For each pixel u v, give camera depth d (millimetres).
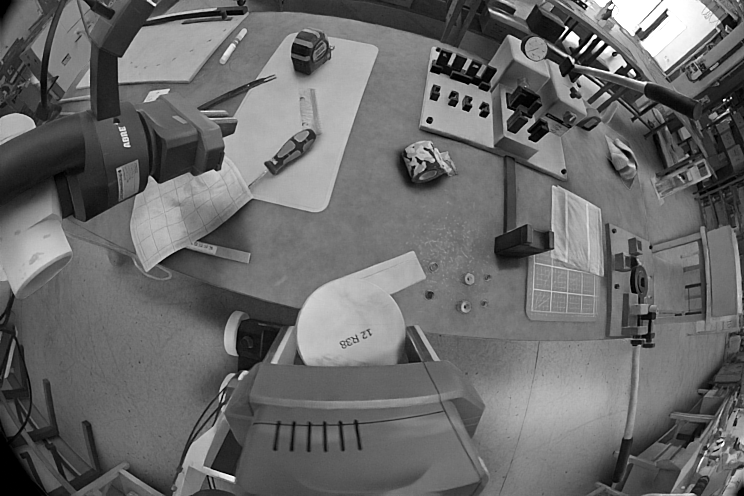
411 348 155
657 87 213
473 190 453
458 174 456
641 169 2072
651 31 5075
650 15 4680
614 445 1132
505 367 1203
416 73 513
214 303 1033
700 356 1670
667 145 2102
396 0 1593
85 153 81
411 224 412
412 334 160
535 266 432
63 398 488
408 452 64
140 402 757
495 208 452
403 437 70
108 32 59
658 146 2381
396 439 69
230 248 348
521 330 397
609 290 455
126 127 118
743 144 1257
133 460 581
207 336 981
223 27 459
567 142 558
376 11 1834
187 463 223
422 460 60
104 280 886
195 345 952
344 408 82
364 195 411
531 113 455
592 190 532
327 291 163
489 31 1685
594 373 1284
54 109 54
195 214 342
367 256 385
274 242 364
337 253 378
